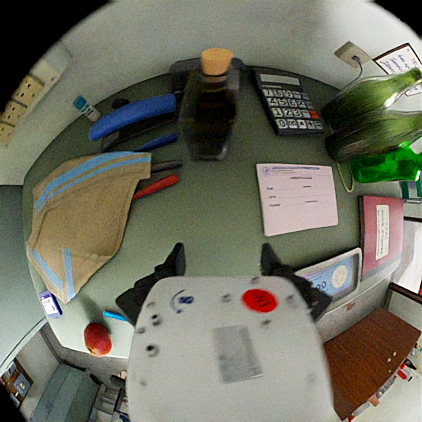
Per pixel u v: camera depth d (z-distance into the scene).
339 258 0.263
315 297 0.112
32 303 0.124
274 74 0.168
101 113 0.137
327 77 0.184
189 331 0.063
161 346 0.054
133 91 0.144
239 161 0.217
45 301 0.150
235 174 0.220
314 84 0.204
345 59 0.089
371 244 0.283
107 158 0.157
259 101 0.200
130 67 0.090
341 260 0.283
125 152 0.164
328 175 0.243
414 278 1.952
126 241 0.204
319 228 0.263
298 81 0.180
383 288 1.533
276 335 0.065
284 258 0.259
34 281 0.139
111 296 0.211
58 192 0.139
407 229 1.511
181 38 0.070
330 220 0.259
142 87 0.147
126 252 0.207
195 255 0.230
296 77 0.174
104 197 0.175
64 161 0.135
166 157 0.194
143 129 0.168
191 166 0.205
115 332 0.222
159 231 0.213
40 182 0.105
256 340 0.062
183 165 0.202
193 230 0.223
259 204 0.235
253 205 0.233
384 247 0.300
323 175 0.241
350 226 0.279
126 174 0.175
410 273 1.804
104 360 0.962
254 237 0.242
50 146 0.100
